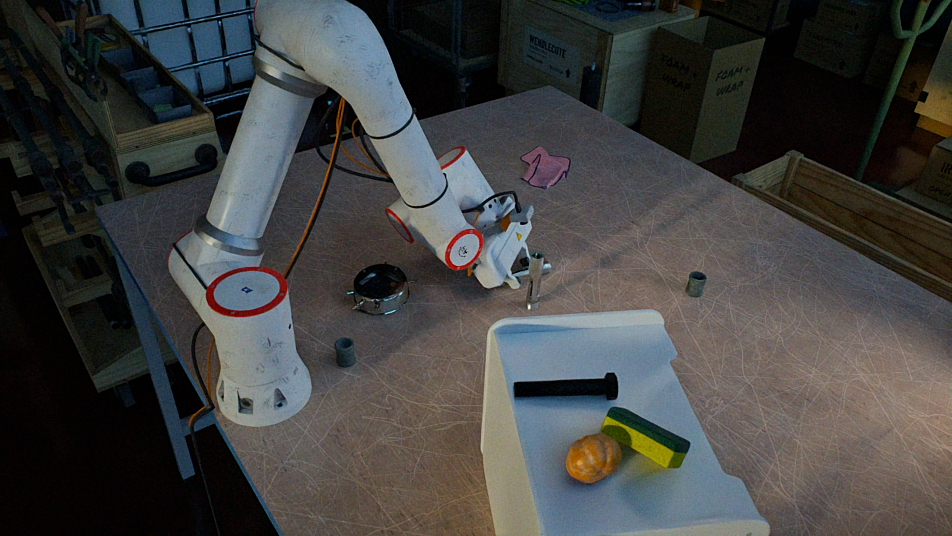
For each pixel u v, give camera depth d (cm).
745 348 138.1
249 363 113.3
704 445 86.6
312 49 102.2
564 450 85.2
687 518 78.7
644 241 164.5
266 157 114.4
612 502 79.9
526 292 148.8
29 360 256.8
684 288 151.7
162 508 212.6
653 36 380.6
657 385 94.0
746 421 123.9
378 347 134.6
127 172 200.0
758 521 76.5
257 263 122.7
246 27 393.0
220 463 225.7
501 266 143.0
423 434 119.1
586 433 87.3
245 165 114.6
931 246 209.9
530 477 79.3
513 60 424.8
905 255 216.7
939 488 114.5
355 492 110.0
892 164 393.3
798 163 233.7
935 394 130.5
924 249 211.8
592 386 90.4
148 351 189.0
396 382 127.9
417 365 131.4
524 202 175.5
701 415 124.5
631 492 81.0
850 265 160.2
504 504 96.1
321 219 166.7
